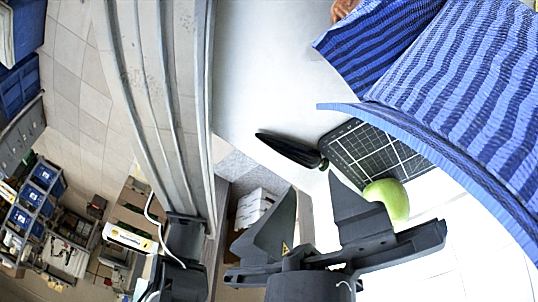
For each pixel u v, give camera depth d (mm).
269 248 136
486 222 242
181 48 95
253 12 111
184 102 125
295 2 105
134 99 120
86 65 831
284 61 140
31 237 2166
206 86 141
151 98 121
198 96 124
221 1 104
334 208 106
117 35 87
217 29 120
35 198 1359
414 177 249
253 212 1706
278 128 194
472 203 285
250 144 213
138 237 1579
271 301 86
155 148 162
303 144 203
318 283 83
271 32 123
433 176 252
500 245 197
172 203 263
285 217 163
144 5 72
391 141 196
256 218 1631
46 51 657
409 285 311
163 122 138
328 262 101
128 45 88
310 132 197
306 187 276
